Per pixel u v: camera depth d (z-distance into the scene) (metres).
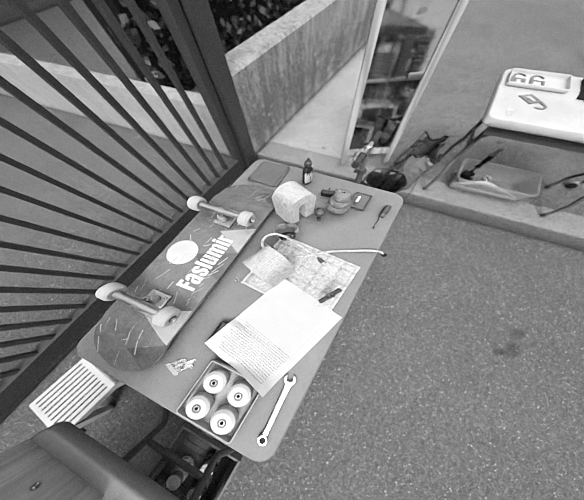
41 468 0.394
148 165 0.970
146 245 1.236
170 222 1.288
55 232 0.794
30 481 0.370
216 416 0.401
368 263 0.563
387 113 1.182
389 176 1.275
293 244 0.595
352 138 1.329
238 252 0.543
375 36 0.862
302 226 0.625
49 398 0.869
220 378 0.429
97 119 0.722
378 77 1.010
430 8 0.796
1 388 0.936
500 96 0.873
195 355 0.481
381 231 0.605
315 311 0.509
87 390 0.877
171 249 0.552
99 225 0.923
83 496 0.378
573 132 0.766
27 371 0.983
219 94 1.075
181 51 0.858
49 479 0.383
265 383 0.439
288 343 0.483
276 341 0.486
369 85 1.042
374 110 1.163
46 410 0.852
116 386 0.903
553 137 0.807
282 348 0.479
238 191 0.652
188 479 0.902
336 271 0.553
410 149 1.253
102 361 0.484
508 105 0.844
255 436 0.412
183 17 0.766
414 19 0.823
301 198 0.495
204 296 0.495
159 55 0.781
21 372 0.961
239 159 1.526
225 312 0.522
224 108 1.157
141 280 0.516
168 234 1.307
